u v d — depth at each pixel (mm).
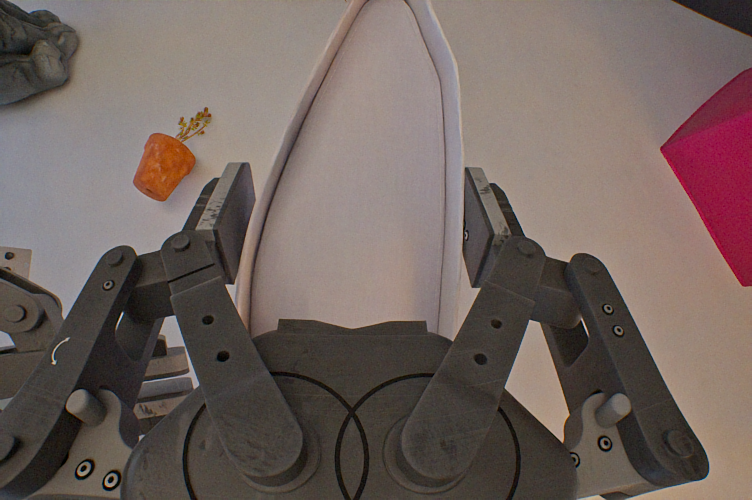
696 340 438
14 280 95
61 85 462
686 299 443
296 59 465
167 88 461
